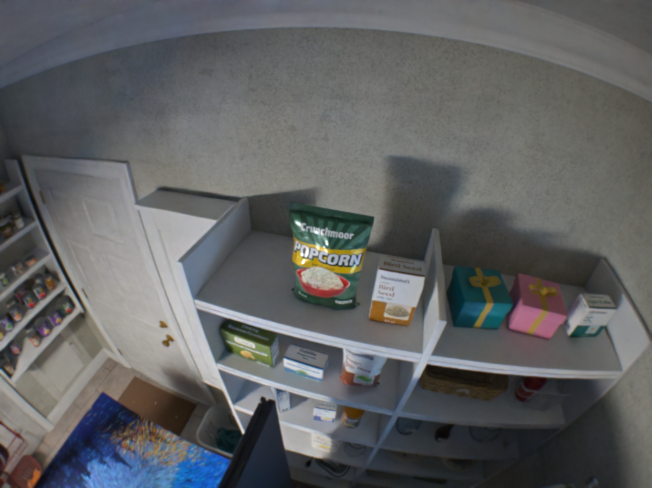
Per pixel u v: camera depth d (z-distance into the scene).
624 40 0.408
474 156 0.761
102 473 1.041
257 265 0.919
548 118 0.646
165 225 1.027
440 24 0.601
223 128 0.911
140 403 2.128
